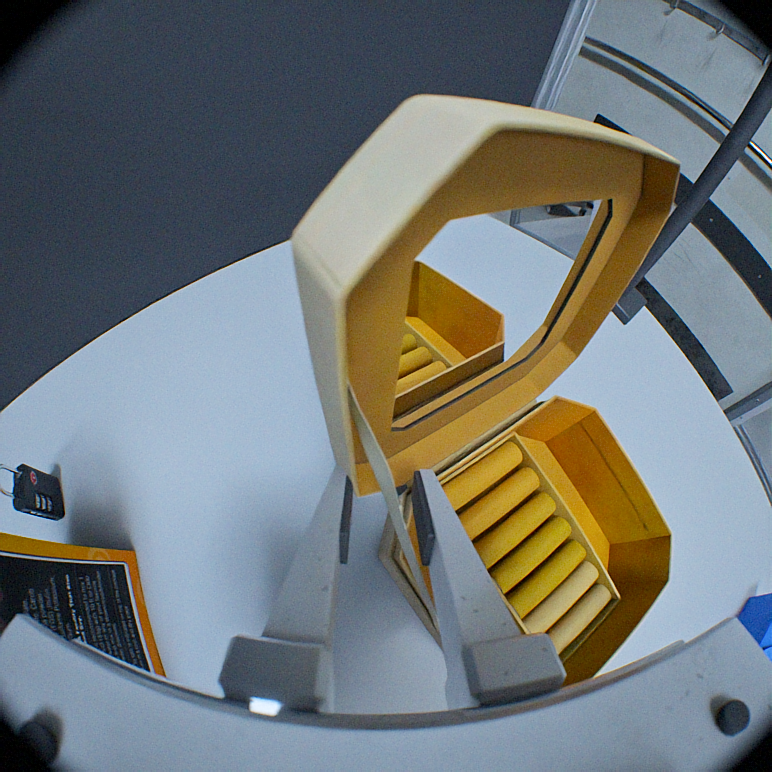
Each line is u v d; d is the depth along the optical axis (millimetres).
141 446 169
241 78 124
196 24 79
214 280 232
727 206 571
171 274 209
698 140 528
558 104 837
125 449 166
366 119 199
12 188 75
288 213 237
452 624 55
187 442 176
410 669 138
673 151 624
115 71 74
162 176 146
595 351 254
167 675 112
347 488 95
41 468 145
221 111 136
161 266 197
